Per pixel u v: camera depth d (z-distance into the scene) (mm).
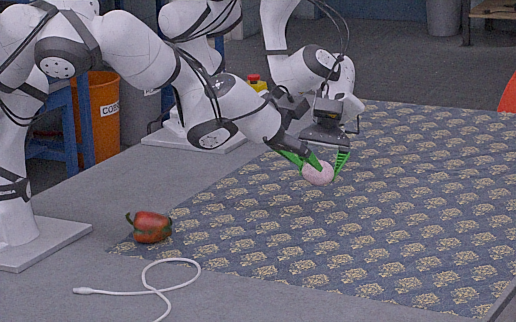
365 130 3478
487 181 3021
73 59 2343
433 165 3156
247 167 3201
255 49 8266
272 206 2912
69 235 2742
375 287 2442
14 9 2408
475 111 3605
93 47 2357
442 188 2985
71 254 2676
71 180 3161
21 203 2693
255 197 2977
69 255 2671
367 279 2481
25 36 2398
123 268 2589
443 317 2301
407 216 2812
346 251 2627
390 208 2867
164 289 2463
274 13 3009
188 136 2614
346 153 2875
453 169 3119
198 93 2642
